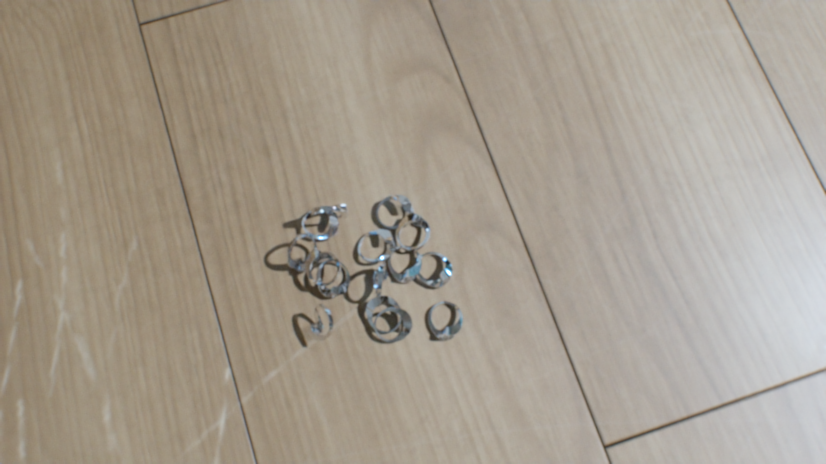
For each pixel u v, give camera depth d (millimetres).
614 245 473
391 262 471
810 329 459
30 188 484
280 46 512
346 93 502
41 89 503
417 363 453
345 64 508
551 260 471
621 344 457
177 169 489
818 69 507
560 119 497
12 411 446
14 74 506
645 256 471
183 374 452
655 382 450
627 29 515
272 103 500
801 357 454
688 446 440
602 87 503
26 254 472
